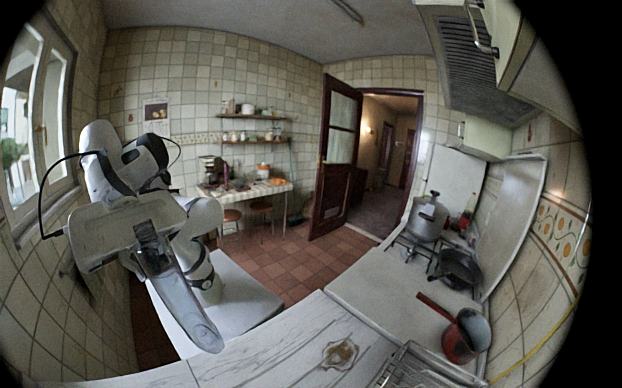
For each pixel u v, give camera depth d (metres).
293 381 0.251
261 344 0.333
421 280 0.476
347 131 1.987
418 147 1.567
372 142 4.008
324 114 1.648
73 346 0.220
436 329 0.290
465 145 0.577
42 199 0.303
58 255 0.359
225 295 0.635
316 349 0.322
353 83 1.958
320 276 1.714
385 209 3.475
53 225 0.358
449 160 0.983
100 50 0.565
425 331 0.297
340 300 0.447
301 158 2.690
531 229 0.144
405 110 3.864
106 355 0.403
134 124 1.203
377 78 1.664
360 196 3.501
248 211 2.437
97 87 0.775
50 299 0.215
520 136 0.213
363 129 3.548
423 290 0.433
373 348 0.305
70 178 0.584
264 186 1.859
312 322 0.394
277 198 2.681
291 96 2.155
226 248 2.075
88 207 0.139
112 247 0.153
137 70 0.978
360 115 2.048
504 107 0.202
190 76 1.338
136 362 0.652
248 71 1.672
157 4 0.528
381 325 0.349
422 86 1.262
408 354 0.264
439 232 0.668
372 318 0.374
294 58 1.915
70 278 0.406
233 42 1.394
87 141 0.165
